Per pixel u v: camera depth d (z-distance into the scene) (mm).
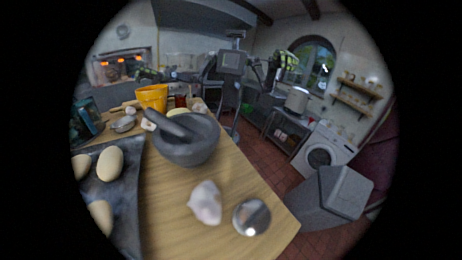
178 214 112
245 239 98
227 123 2128
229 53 699
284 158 1492
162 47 1204
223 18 1231
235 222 106
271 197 166
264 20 1305
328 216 321
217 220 97
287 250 436
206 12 1016
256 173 214
